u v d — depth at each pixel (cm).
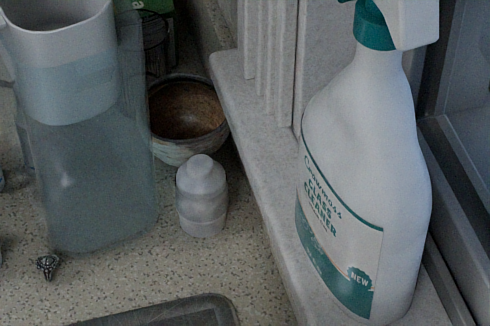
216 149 99.3
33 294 92.7
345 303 72.9
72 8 93.3
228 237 96.9
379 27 58.4
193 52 113.3
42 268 91.9
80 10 92.8
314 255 74.6
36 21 93.8
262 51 84.8
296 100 83.6
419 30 56.1
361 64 61.5
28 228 97.5
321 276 74.6
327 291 74.7
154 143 97.2
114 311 91.5
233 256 95.4
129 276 94.0
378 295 70.3
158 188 100.7
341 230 68.3
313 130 68.4
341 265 70.6
